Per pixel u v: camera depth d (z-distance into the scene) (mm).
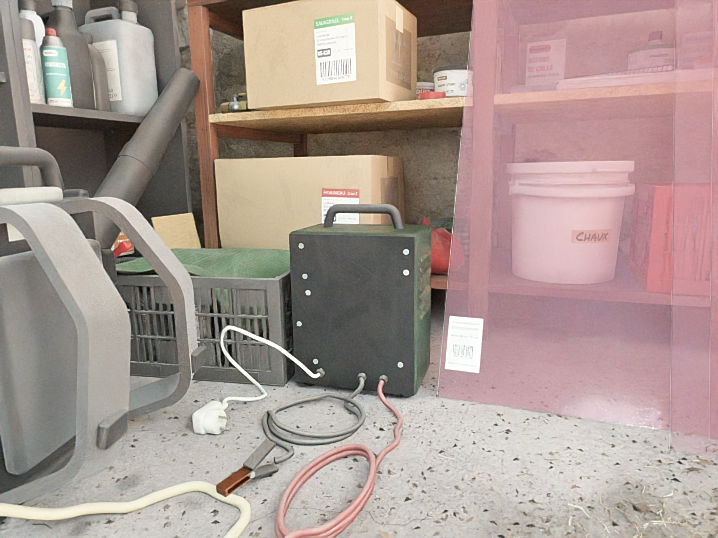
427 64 1751
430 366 1068
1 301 569
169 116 1257
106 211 676
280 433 789
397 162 1463
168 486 676
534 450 745
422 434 796
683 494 640
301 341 945
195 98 1391
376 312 889
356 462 723
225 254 1246
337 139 1918
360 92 1134
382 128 1710
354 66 1128
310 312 928
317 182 1290
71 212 675
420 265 885
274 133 1724
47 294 637
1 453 605
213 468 715
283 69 1203
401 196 1514
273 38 1199
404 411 873
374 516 610
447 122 1530
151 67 1361
